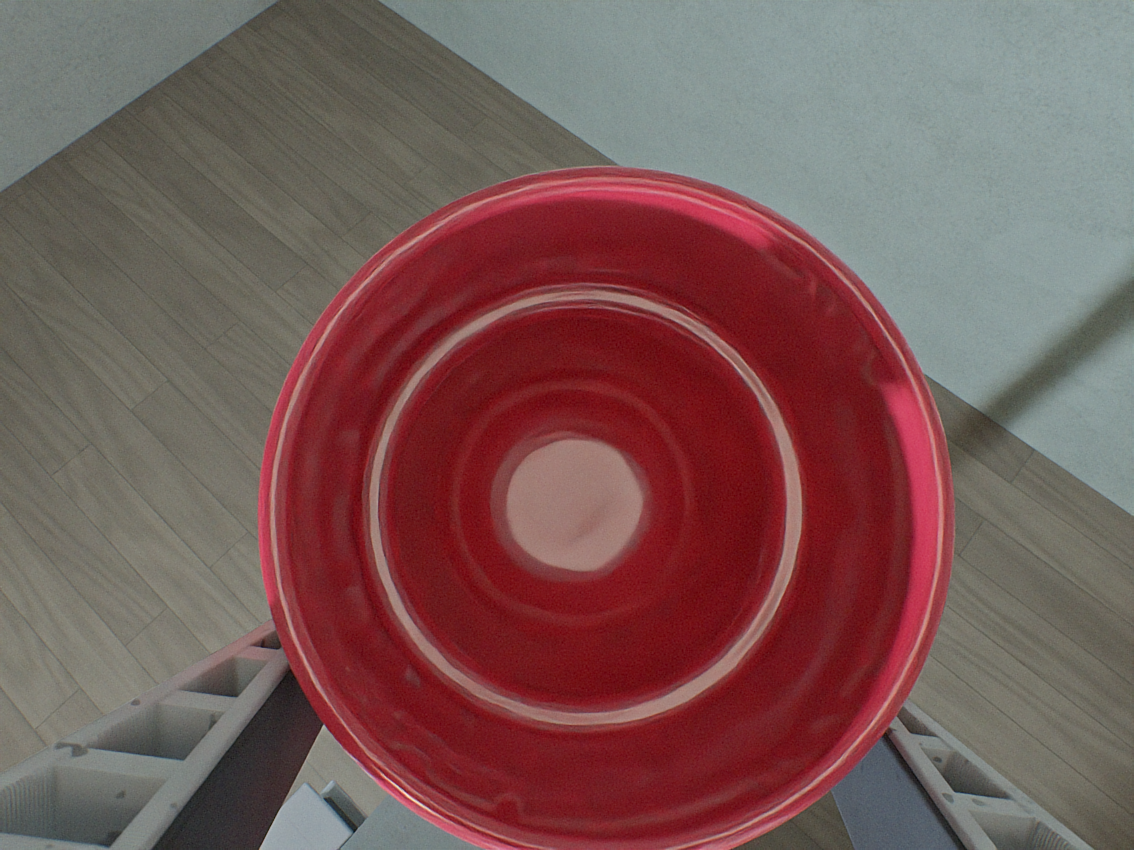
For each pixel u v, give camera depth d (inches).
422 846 12.88
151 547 51.66
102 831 2.77
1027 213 41.22
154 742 3.18
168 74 68.11
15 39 57.43
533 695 4.88
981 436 54.01
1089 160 36.97
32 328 58.34
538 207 3.73
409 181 63.31
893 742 3.68
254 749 3.14
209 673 3.44
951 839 3.03
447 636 4.93
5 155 61.97
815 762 3.50
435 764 3.61
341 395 3.97
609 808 3.74
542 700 4.86
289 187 63.23
